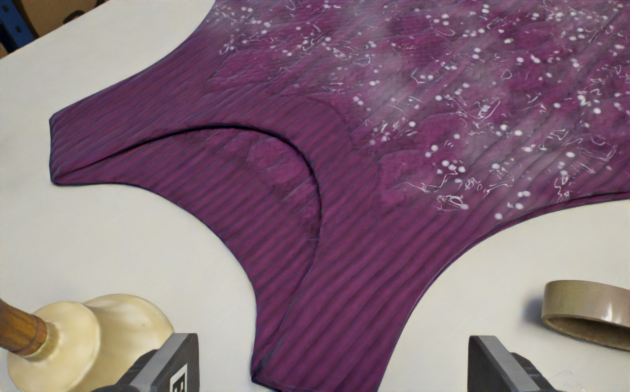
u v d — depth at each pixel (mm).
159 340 282
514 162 340
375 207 327
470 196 328
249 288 317
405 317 284
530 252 321
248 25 431
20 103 414
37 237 344
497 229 323
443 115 367
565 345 289
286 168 358
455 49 403
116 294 304
